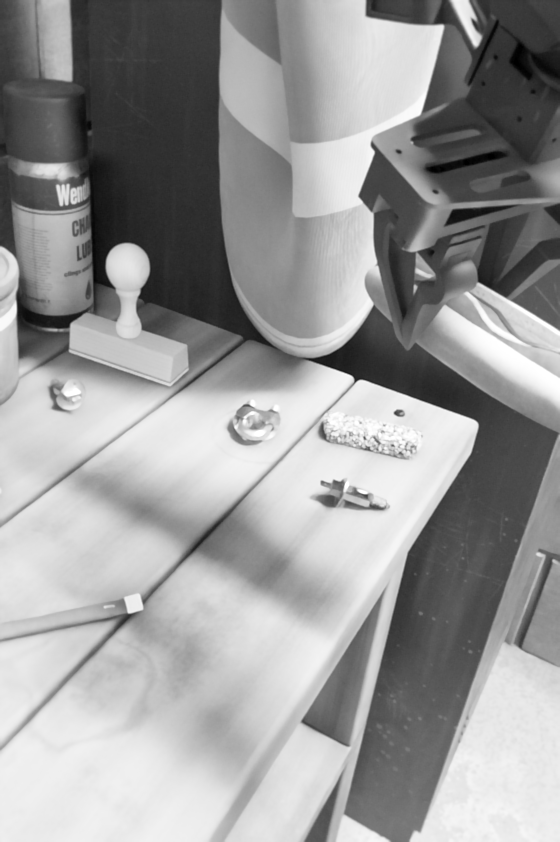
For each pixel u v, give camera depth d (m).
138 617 0.489
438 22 0.359
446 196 0.318
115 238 0.859
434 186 0.320
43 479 0.583
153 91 0.757
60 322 0.745
